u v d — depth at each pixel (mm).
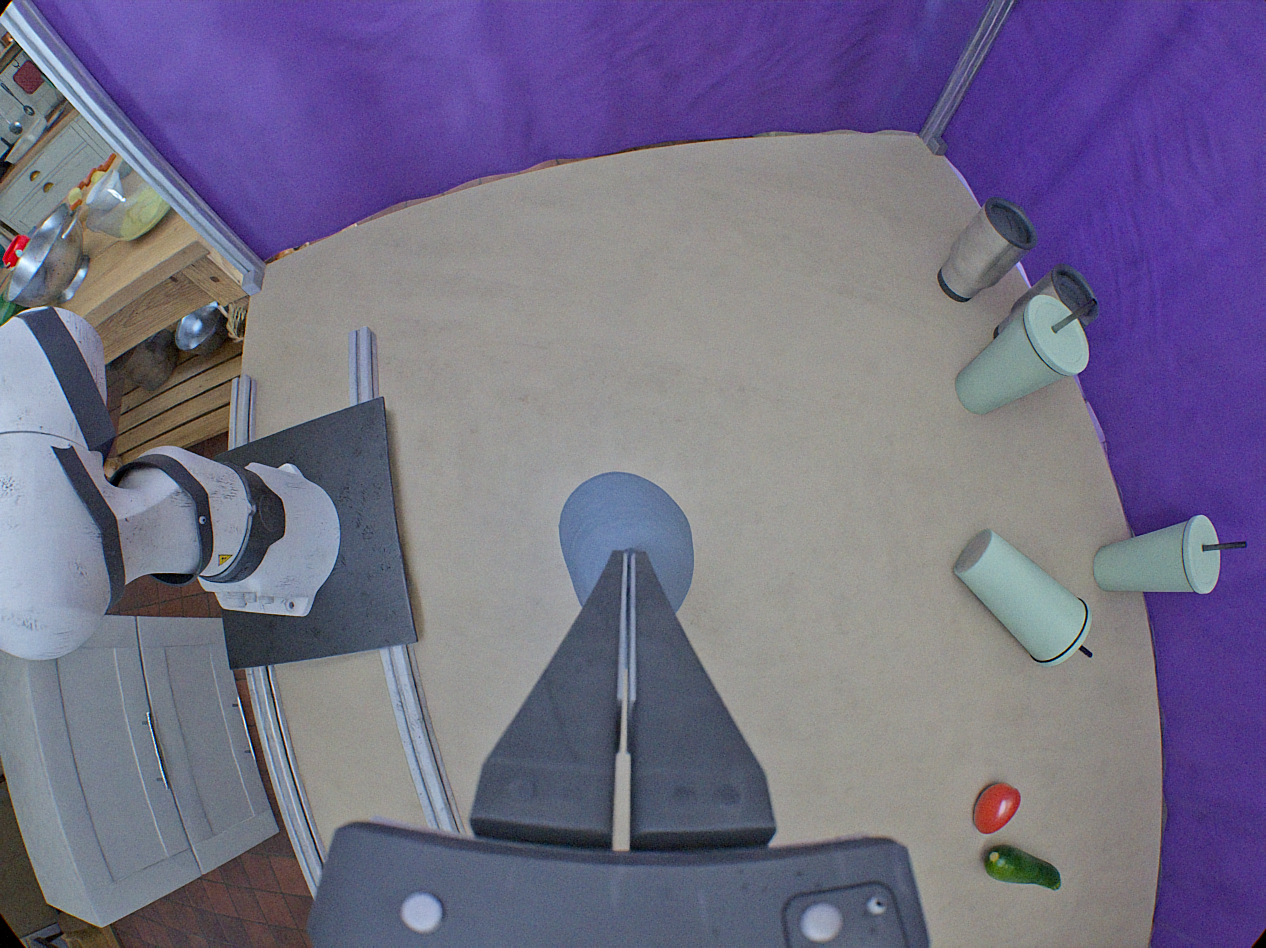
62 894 315
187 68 293
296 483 471
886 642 497
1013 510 536
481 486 545
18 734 418
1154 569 392
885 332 600
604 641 110
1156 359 430
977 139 620
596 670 101
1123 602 496
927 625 501
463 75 486
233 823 894
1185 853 315
